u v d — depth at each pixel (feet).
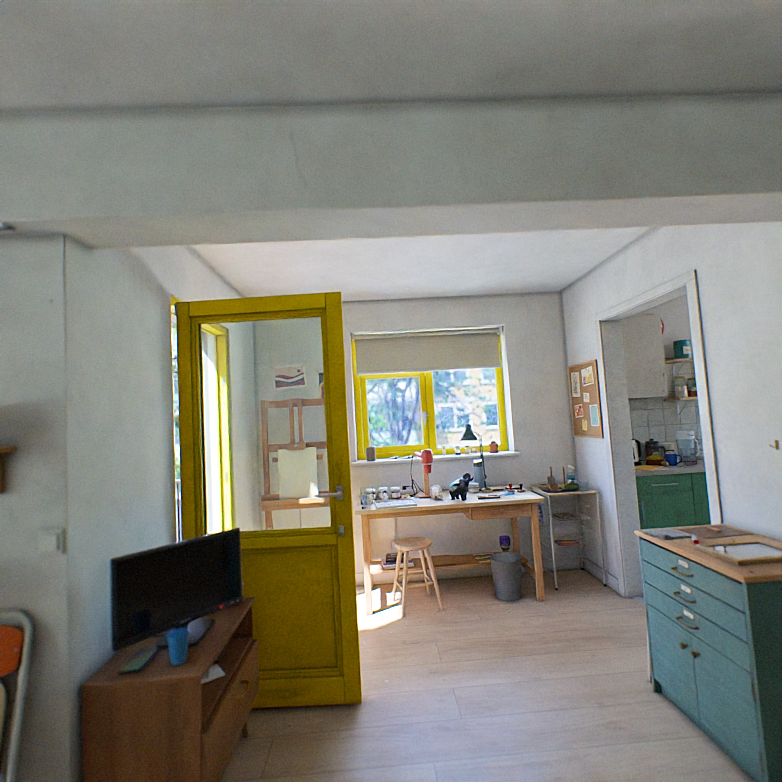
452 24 4.084
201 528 7.750
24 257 5.121
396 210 5.071
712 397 7.819
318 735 6.800
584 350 12.406
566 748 6.252
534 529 11.151
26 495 4.940
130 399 6.355
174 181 4.894
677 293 8.967
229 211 4.898
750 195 5.234
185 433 7.800
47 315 5.086
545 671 8.100
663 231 8.858
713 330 7.711
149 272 7.118
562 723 6.748
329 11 3.882
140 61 4.290
